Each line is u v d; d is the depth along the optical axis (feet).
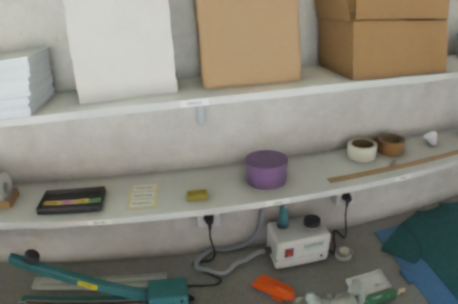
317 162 3.735
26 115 2.835
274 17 2.893
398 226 4.047
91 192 3.596
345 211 4.006
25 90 2.807
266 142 3.909
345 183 3.236
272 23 2.909
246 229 4.246
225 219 4.183
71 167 3.883
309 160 3.806
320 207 4.220
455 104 3.923
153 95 3.063
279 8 2.870
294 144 3.936
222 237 4.262
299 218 4.039
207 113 3.774
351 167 3.516
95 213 3.222
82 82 2.972
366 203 4.260
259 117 3.818
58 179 3.921
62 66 3.550
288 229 3.869
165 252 4.290
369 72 2.891
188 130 3.820
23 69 2.768
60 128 3.743
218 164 3.957
